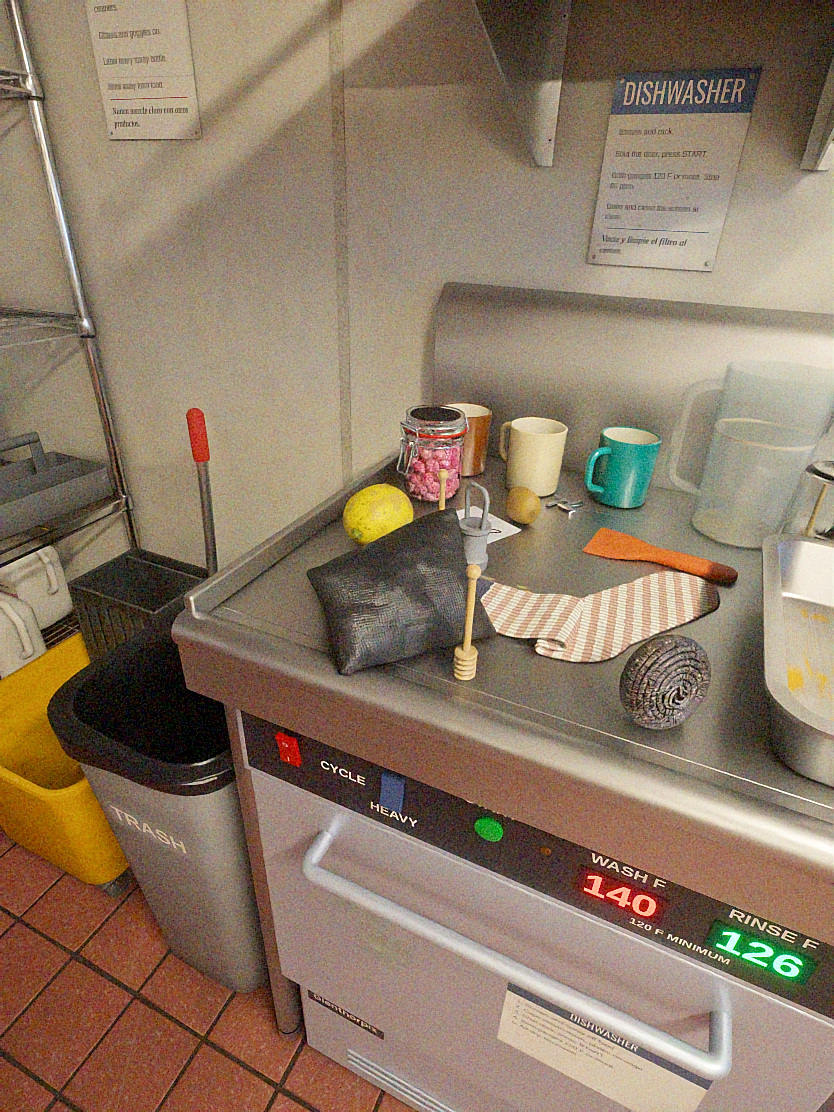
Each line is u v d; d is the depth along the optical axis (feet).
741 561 2.384
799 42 2.251
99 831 3.619
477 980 2.151
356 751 1.748
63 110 3.670
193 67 3.228
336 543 2.382
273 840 2.317
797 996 1.524
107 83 3.459
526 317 2.929
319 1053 3.371
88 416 4.794
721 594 2.163
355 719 1.686
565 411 3.051
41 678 4.266
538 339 2.951
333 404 3.797
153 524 5.051
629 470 2.676
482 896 1.917
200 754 3.677
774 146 2.408
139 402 4.492
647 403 2.874
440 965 2.212
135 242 3.877
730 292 2.681
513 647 1.847
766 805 1.327
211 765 2.483
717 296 2.708
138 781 2.509
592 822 1.482
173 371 4.222
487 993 2.162
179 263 3.809
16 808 3.681
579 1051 2.076
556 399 3.043
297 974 2.777
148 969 3.710
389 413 3.660
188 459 4.543
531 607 2.002
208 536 4.025
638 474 2.686
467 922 2.016
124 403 4.562
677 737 1.549
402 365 3.486
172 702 3.327
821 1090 1.662
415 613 1.716
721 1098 1.865
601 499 2.804
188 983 3.648
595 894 1.663
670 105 2.474
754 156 2.446
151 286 3.978
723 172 2.498
